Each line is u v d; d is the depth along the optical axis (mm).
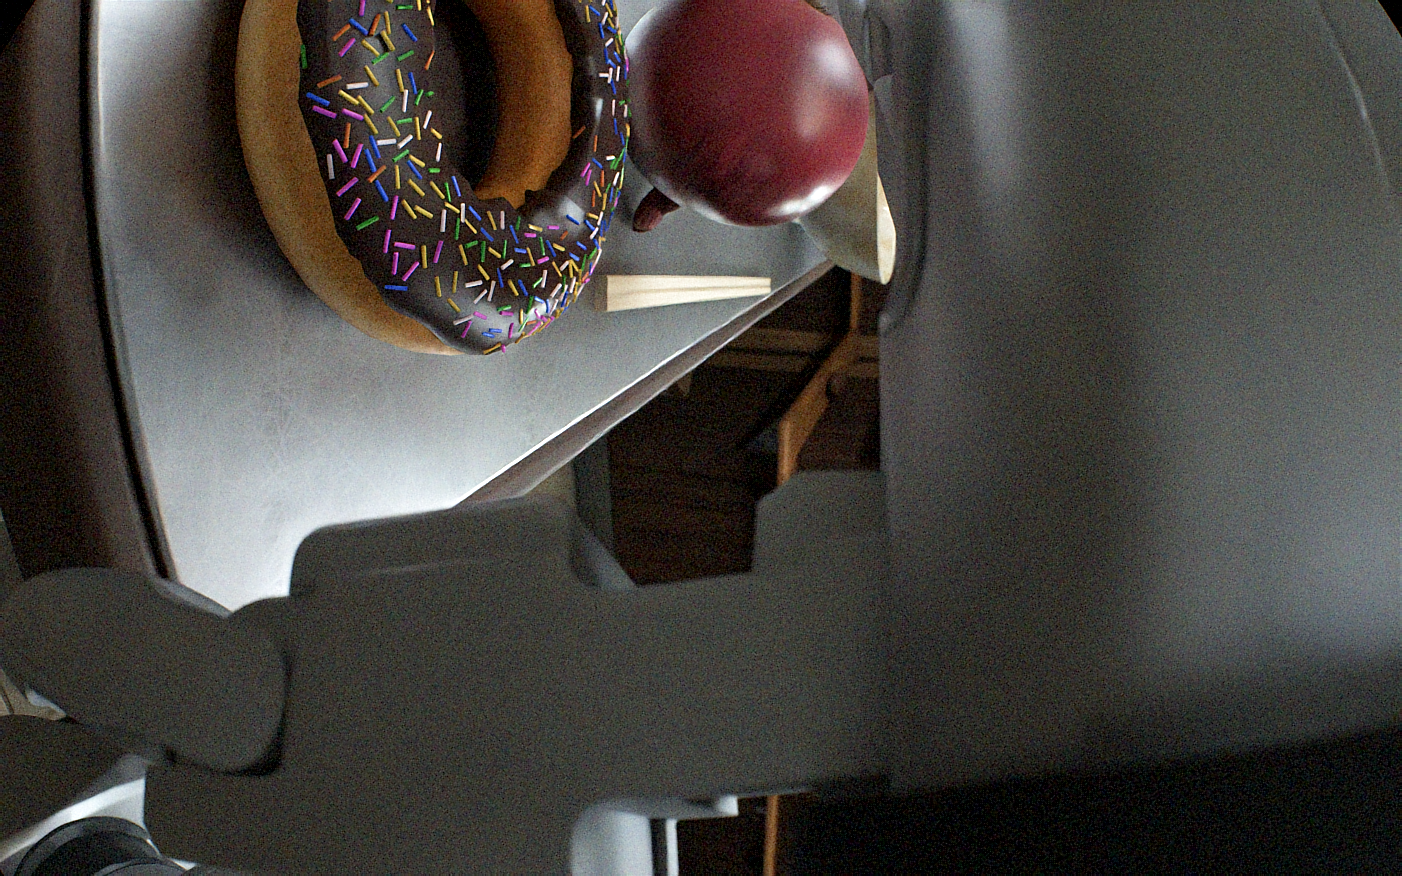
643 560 2284
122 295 93
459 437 181
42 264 80
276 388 126
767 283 420
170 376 104
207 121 102
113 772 236
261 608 57
